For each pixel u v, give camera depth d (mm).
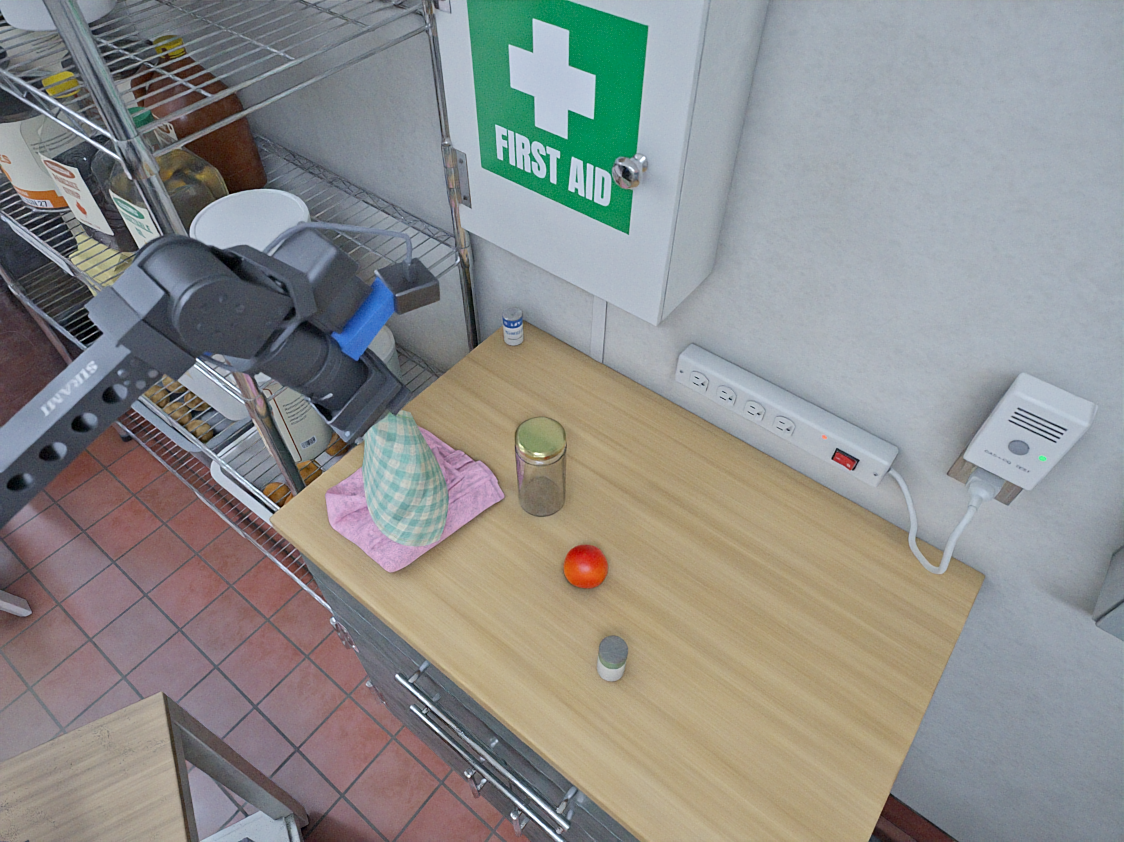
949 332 774
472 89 812
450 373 1182
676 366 1088
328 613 1868
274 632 1835
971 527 921
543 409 1134
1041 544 869
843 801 780
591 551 917
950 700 1171
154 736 958
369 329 621
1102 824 1122
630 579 947
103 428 499
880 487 977
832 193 760
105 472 2150
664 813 772
